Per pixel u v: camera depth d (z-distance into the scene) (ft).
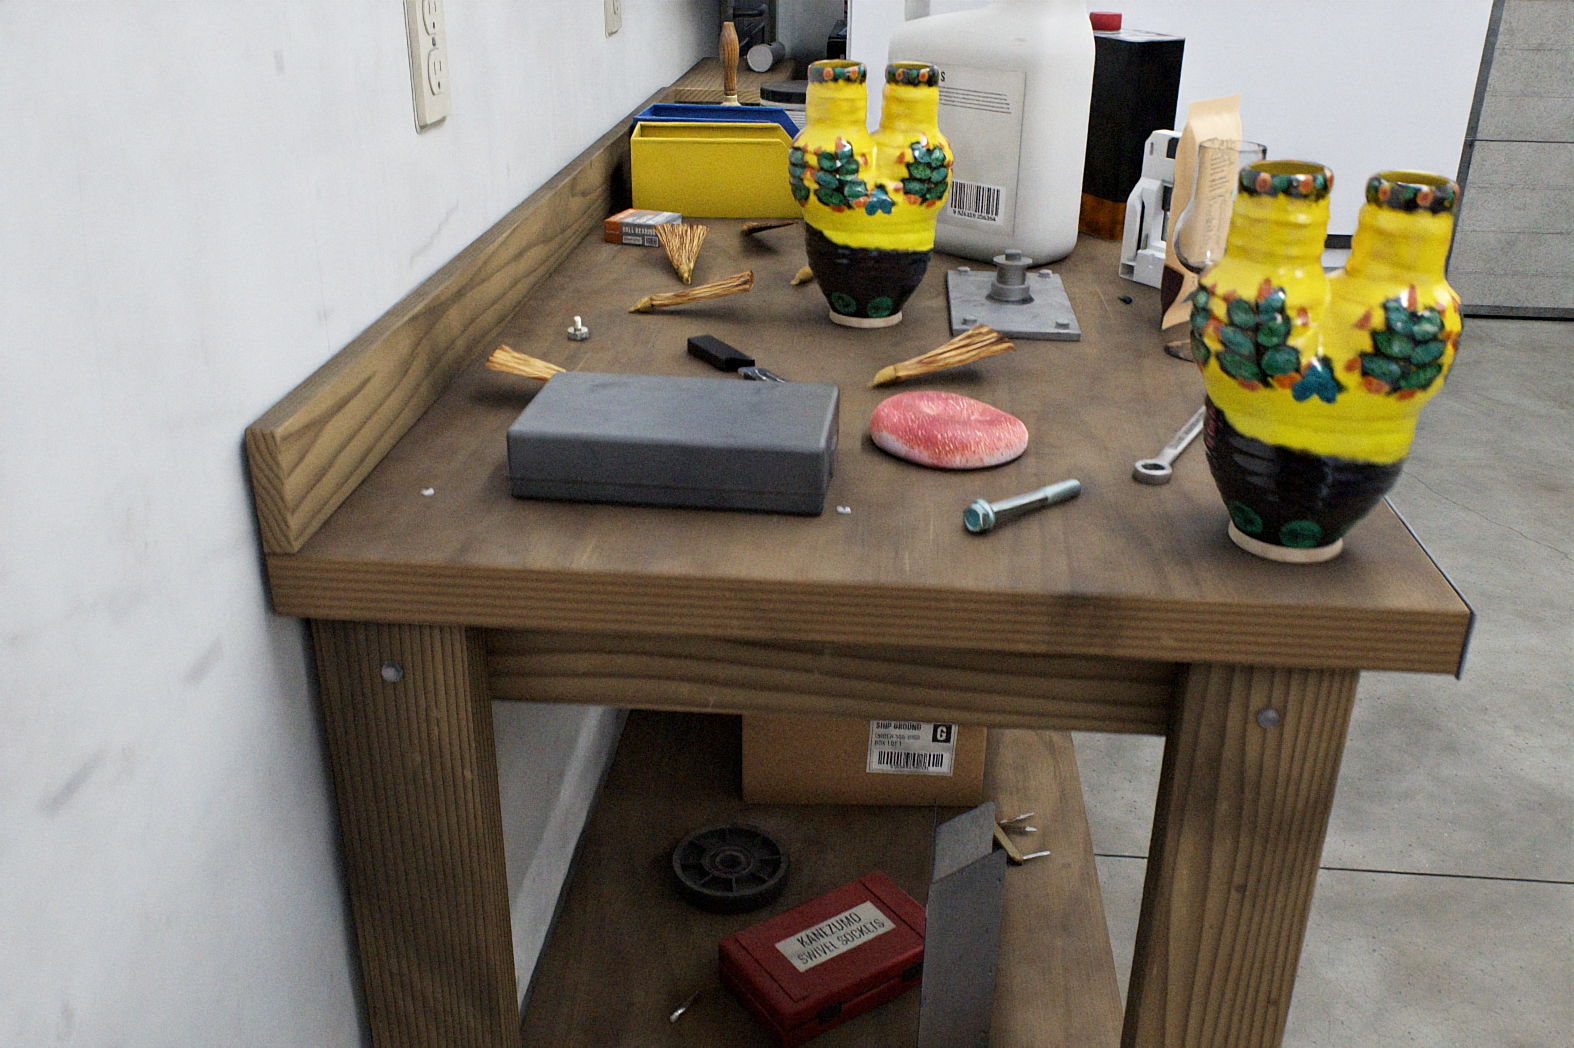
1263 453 2.327
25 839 1.788
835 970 4.338
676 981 4.509
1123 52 4.377
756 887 4.818
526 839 4.411
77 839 1.906
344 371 2.579
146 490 2.043
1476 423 11.619
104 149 1.896
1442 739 7.285
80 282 1.854
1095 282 4.116
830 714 2.706
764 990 4.261
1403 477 10.529
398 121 3.002
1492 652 8.125
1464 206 14.010
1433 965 5.752
